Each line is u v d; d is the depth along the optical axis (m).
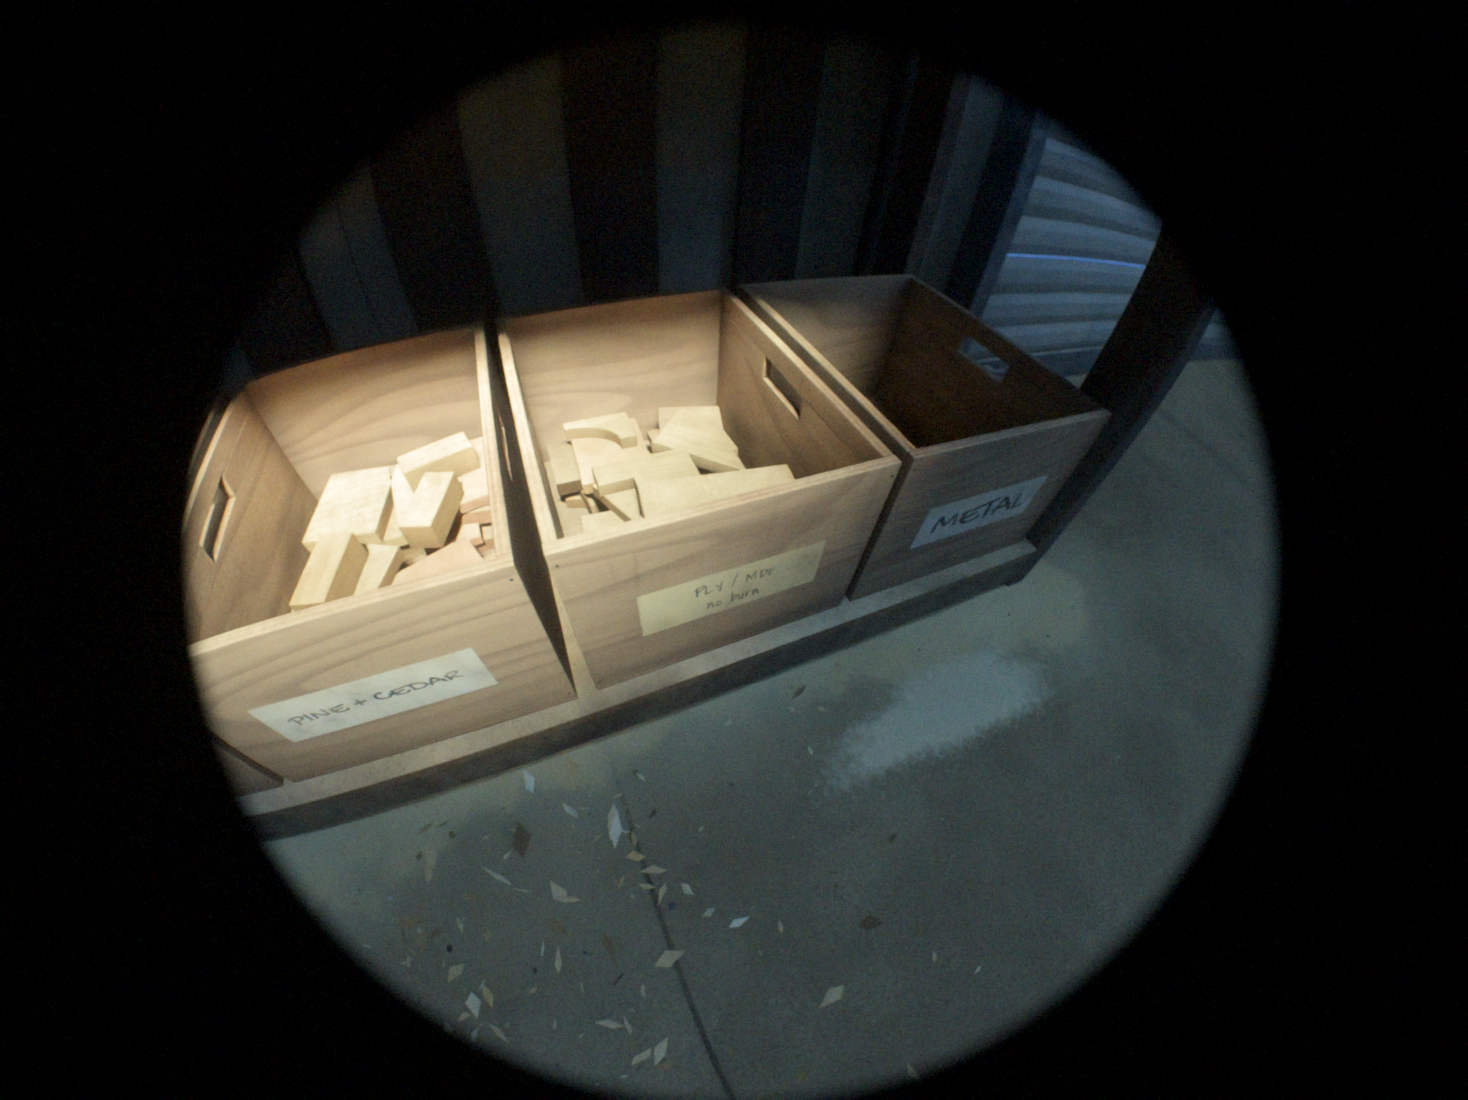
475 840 0.506
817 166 0.724
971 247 0.916
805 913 0.486
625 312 0.628
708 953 0.457
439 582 0.321
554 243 0.671
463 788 0.540
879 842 0.536
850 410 0.483
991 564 0.685
